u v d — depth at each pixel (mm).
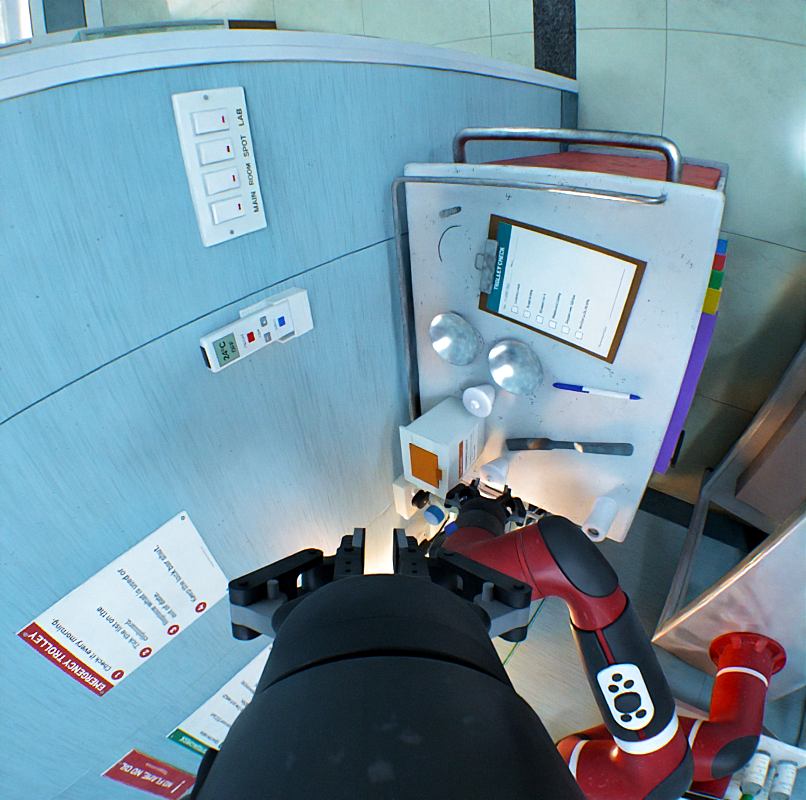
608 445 672
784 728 836
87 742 494
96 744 509
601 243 535
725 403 1364
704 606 858
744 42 788
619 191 484
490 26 1209
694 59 905
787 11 655
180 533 573
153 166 399
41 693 423
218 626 687
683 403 602
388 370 863
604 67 1080
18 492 376
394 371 879
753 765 686
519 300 658
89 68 297
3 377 339
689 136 1039
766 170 941
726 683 753
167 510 550
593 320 594
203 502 598
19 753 389
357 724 59
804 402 1002
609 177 485
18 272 325
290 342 645
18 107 266
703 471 1537
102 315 411
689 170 824
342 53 517
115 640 514
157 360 482
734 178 1016
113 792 548
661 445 660
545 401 726
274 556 758
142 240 421
